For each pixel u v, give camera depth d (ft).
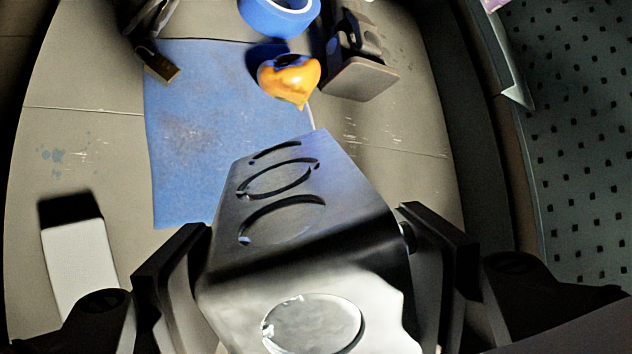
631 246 0.946
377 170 1.627
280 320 0.228
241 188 0.376
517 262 0.172
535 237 1.513
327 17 1.769
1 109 2.931
